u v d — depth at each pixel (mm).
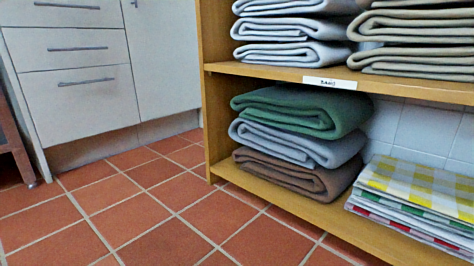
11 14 786
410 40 493
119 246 693
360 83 489
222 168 916
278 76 611
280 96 768
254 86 1009
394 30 509
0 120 832
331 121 645
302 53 676
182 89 1343
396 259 544
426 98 424
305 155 713
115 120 1117
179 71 1301
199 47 773
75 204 868
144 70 1158
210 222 778
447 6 504
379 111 863
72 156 1081
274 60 720
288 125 717
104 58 1018
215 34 791
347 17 846
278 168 804
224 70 731
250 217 799
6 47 811
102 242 706
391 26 523
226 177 879
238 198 897
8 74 817
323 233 736
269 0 684
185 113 1480
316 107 654
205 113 850
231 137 900
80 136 1026
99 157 1169
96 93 1030
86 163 1130
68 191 937
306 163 716
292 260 646
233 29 793
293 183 765
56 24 876
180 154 1223
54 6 829
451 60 467
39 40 853
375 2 523
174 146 1311
